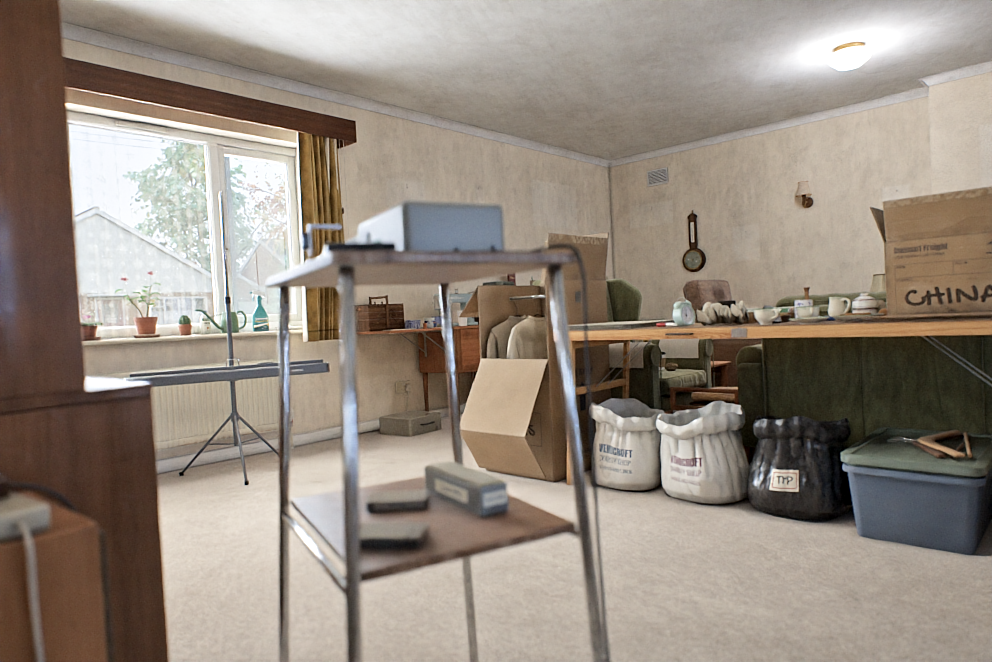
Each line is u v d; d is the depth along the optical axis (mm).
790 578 1962
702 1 3628
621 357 3576
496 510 1132
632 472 2937
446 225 1121
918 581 1897
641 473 2929
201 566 2307
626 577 2029
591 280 3459
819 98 5482
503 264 990
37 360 1015
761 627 1675
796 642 1593
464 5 3536
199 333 4182
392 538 983
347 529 876
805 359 2967
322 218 4470
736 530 2401
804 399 2978
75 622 775
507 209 6165
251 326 4437
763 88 5154
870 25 4060
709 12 3768
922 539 2145
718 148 6568
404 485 1355
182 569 2287
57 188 1038
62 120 1044
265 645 1710
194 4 3379
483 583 2038
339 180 4571
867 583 1901
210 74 4127
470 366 5126
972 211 2151
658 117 5798
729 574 2013
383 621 1814
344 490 880
